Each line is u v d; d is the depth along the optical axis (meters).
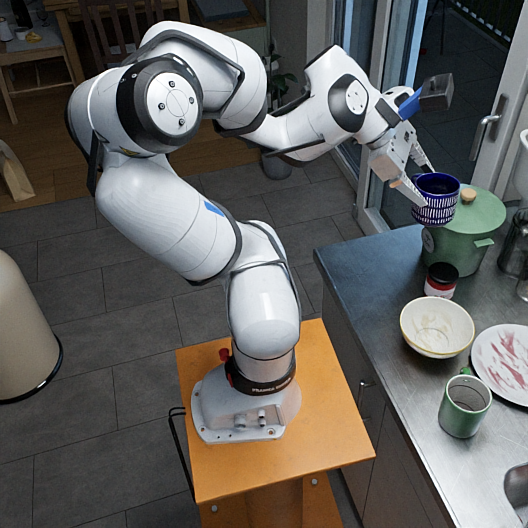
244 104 0.780
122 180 0.670
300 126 0.955
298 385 1.119
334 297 1.318
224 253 0.757
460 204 1.240
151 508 1.871
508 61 1.467
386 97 1.023
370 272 1.343
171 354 2.308
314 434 1.055
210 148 3.384
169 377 2.229
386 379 1.130
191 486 1.351
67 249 2.789
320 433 1.056
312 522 1.806
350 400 1.103
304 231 2.816
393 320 1.236
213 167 3.243
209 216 0.740
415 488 1.173
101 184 0.687
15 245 2.826
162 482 1.930
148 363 2.281
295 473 1.004
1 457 2.024
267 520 1.377
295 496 1.330
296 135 0.965
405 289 1.300
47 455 2.020
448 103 0.938
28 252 2.784
